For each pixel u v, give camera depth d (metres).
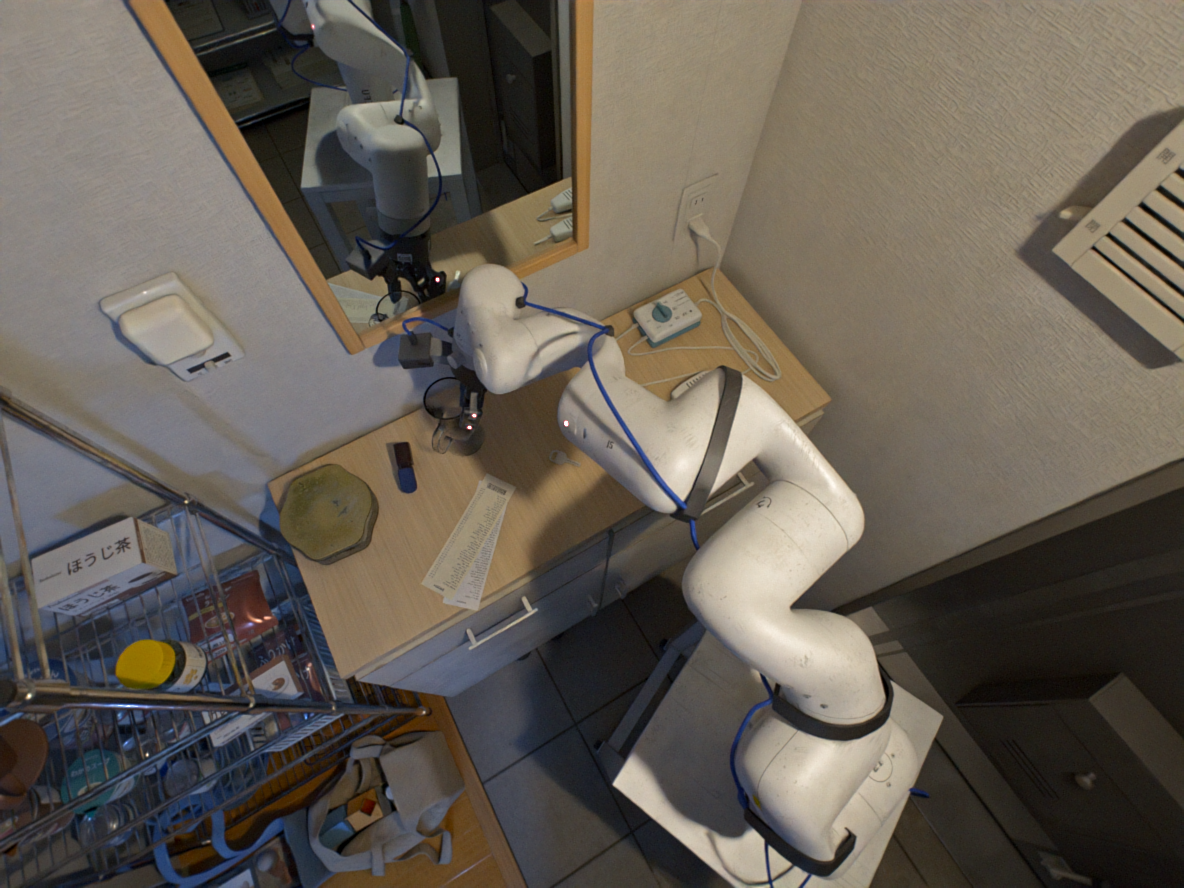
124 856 1.407
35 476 0.773
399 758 1.505
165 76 0.502
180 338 0.654
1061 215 0.613
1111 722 0.988
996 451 0.848
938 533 1.036
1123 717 0.991
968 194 0.711
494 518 0.991
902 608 1.522
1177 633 0.901
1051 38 0.570
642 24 0.695
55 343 0.641
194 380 0.779
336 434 1.036
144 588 0.845
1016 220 0.676
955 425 0.892
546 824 1.615
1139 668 0.988
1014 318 0.732
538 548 0.970
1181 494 0.805
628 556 1.248
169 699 0.626
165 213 0.591
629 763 0.873
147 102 0.510
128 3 0.453
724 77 0.828
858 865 0.818
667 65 0.761
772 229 1.051
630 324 1.154
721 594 0.471
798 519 0.493
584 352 0.697
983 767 1.530
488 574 0.953
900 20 0.687
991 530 0.925
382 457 1.041
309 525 0.948
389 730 1.635
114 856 1.381
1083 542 0.971
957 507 0.967
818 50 0.801
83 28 0.452
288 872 1.559
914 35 0.681
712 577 0.481
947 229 0.756
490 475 1.022
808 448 0.502
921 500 1.035
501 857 1.581
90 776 0.942
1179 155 0.500
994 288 0.737
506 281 0.695
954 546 1.016
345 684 1.335
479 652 1.260
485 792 1.649
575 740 1.699
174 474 0.906
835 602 1.493
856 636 0.493
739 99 0.878
